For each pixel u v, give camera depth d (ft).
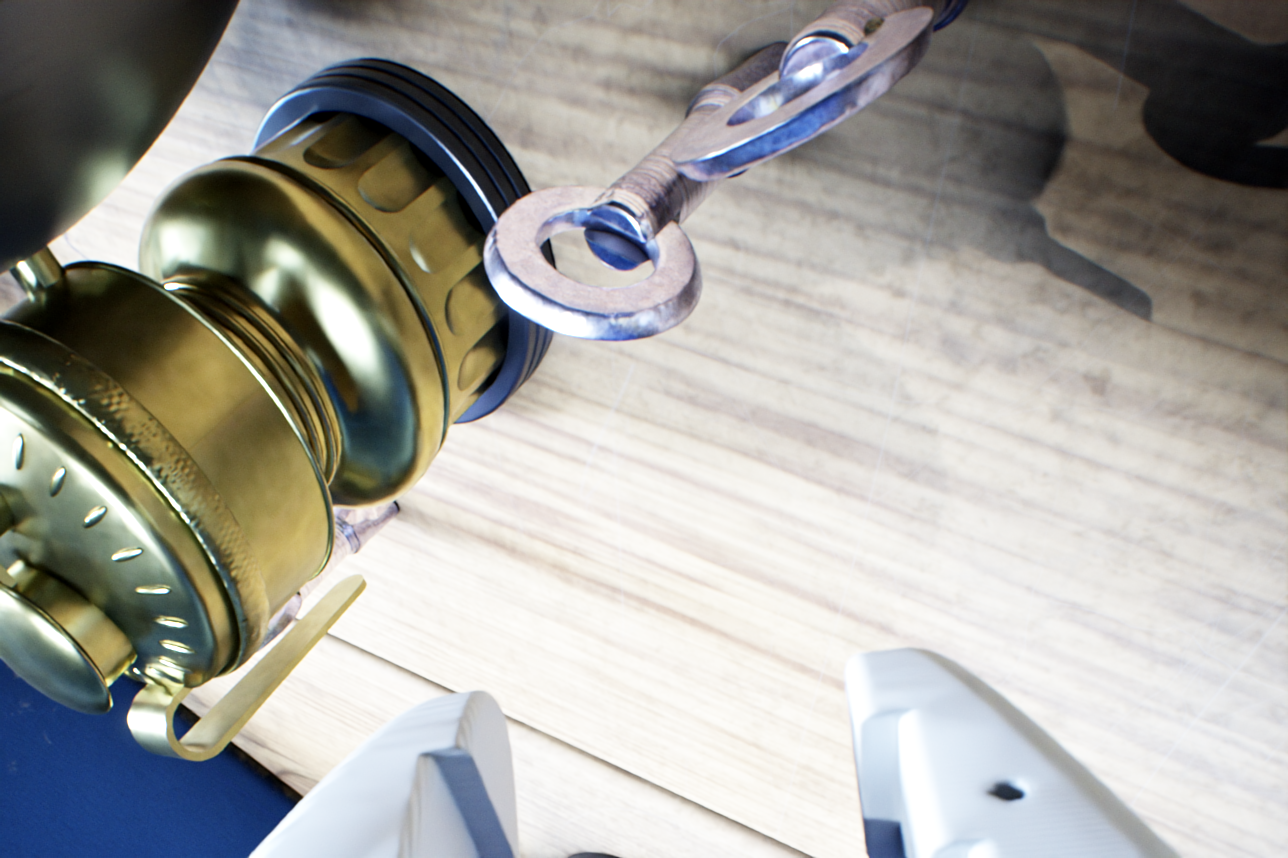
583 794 0.968
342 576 0.898
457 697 0.216
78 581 0.447
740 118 0.318
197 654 0.473
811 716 0.729
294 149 0.498
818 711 0.722
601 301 0.360
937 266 0.462
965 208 0.439
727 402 0.572
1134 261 0.421
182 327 0.432
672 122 0.473
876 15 0.306
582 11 0.456
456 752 0.197
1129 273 0.425
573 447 0.654
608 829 0.993
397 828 0.181
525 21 0.472
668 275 0.371
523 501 0.714
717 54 0.442
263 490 0.454
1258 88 0.360
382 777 0.194
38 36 0.302
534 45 0.478
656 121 0.477
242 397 0.441
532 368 0.602
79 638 0.454
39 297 0.436
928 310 0.479
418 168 0.513
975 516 0.547
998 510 0.538
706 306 0.535
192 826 1.261
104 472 0.406
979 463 0.523
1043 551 0.542
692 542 0.663
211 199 0.472
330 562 0.751
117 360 0.418
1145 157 0.393
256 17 0.538
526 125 0.510
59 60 0.316
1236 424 0.448
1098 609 0.551
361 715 1.075
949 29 0.394
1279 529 0.471
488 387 0.608
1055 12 0.374
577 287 0.361
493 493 0.723
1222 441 0.456
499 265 0.364
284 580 0.492
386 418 0.515
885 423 0.533
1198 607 0.521
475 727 0.205
